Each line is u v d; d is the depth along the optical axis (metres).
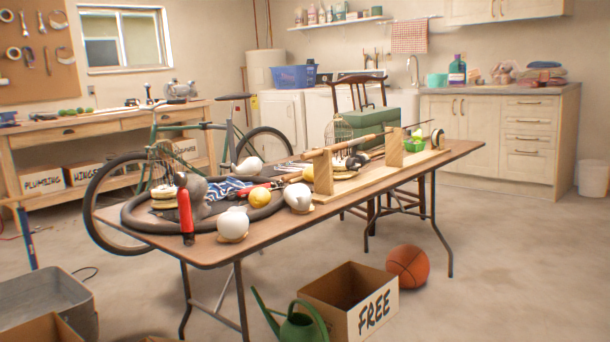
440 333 1.996
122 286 2.641
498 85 3.877
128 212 1.525
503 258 2.661
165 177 1.657
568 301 2.168
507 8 3.673
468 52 4.306
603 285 2.285
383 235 3.128
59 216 4.054
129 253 2.712
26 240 2.491
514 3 3.627
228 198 1.653
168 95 4.755
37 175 3.861
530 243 2.836
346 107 4.515
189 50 5.338
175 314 2.301
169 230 1.356
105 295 2.546
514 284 2.361
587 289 2.260
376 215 2.737
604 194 3.582
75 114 4.090
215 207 1.595
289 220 1.426
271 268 2.745
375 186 1.730
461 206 3.596
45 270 2.405
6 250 3.322
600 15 3.513
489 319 2.072
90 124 4.012
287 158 2.336
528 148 3.560
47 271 2.411
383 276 2.196
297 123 4.993
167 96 4.774
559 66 3.549
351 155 1.714
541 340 1.896
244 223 1.262
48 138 3.772
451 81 4.233
